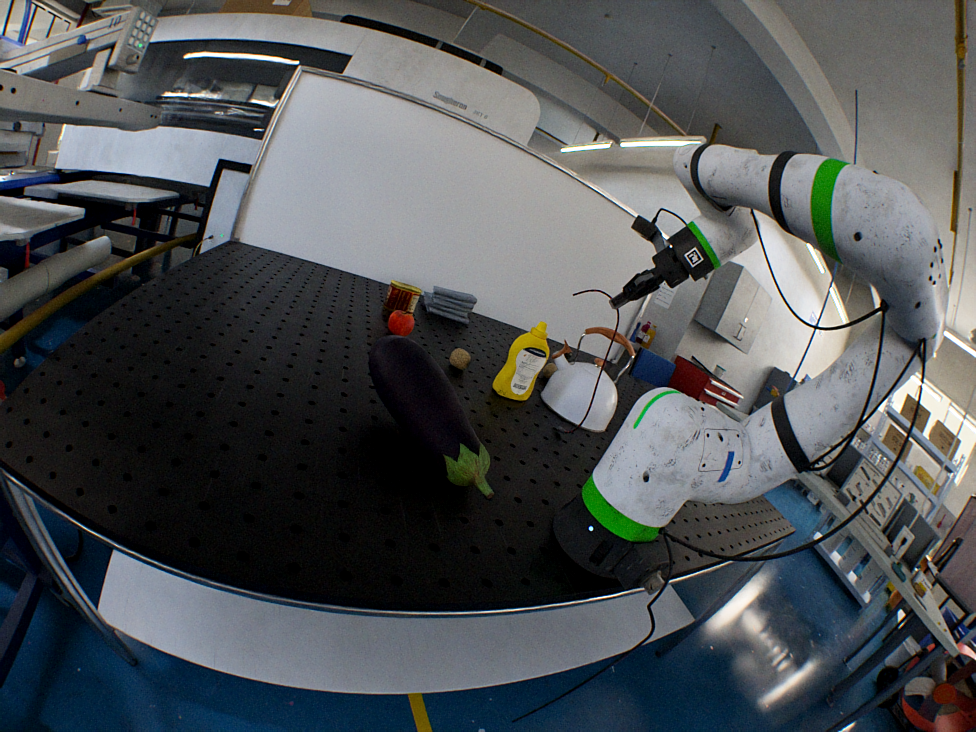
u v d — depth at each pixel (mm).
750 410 3899
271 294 863
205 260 877
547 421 865
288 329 733
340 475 447
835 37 675
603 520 447
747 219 514
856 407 292
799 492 4427
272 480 375
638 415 441
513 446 701
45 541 183
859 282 4191
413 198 1327
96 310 1411
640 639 934
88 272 743
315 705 596
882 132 1076
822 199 223
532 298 1657
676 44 2370
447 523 443
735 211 508
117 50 222
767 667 1013
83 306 1342
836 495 1204
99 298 1518
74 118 239
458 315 1344
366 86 1058
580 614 991
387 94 1102
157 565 231
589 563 448
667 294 3228
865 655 878
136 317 480
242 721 430
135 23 210
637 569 407
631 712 818
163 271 2342
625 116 4756
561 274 1642
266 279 946
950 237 970
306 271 1173
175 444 332
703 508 758
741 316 2716
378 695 710
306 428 487
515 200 1435
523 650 809
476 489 531
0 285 224
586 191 1489
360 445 510
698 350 3111
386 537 382
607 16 2428
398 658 672
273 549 297
